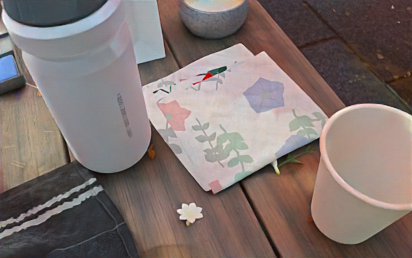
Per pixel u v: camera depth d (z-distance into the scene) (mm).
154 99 383
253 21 463
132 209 313
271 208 310
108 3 214
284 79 386
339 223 257
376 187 294
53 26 202
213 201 315
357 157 288
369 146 277
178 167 337
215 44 438
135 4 376
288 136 341
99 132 273
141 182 328
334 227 268
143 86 396
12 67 402
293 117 358
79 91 237
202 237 296
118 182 329
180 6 429
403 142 256
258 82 391
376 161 282
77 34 205
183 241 295
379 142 270
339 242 286
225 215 307
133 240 291
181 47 436
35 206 308
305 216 305
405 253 284
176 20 468
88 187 319
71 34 204
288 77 388
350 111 251
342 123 257
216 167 327
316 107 360
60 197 314
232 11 411
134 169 336
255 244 292
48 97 249
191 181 328
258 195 318
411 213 303
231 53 422
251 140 344
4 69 401
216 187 314
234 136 349
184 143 346
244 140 345
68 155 361
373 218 229
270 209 309
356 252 285
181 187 324
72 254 282
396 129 255
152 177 331
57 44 206
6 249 269
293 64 414
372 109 252
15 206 304
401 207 205
